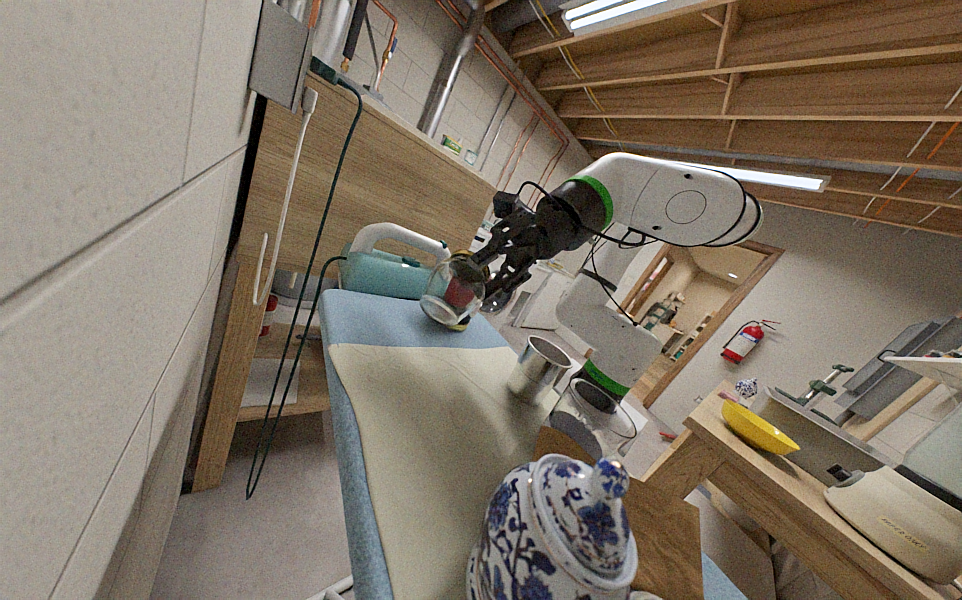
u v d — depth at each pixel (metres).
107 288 0.123
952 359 0.897
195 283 0.305
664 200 0.346
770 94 1.528
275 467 0.880
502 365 0.456
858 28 1.066
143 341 0.184
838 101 1.332
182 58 0.143
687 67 1.516
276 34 0.325
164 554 0.629
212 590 0.616
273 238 0.537
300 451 0.957
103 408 0.147
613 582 0.122
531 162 2.794
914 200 1.570
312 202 0.542
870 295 1.988
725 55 1.365
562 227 0.358
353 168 0.550
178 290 0.242
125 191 0.119
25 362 0.085
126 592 0.324
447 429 0.275
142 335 0.179
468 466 0.248
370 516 0.179
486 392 0.363
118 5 0.089
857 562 0.523
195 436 0.794
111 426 0.164
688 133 2.159
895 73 1.218
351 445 0.217
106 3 0.084
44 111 0.071
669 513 0.242
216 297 0.523
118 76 0.097
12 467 0.090
